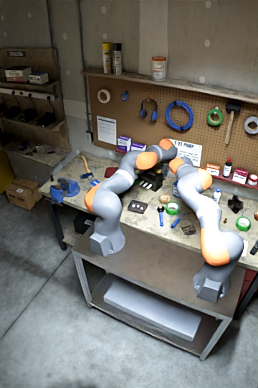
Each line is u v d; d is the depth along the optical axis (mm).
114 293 2220
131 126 2352
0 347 1961
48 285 2530
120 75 2039
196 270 1664
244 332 2078
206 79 1859
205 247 1334
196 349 1873
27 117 2666
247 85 1743
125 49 2011
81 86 2390
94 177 2485
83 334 2130
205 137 2084
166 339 1969
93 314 2293
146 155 1838
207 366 1864
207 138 2081
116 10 1862
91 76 2256
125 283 2301
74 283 2560
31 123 2656
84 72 2137
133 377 1822
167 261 1731
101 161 2691
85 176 2465
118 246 1796
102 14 1926
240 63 1686
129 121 2333
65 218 3292
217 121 1922
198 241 1870
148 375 1833
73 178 2476
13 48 2478
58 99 2572
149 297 2184
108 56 2011
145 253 1788
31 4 2133
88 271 2680
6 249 2876
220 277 1411
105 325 2206
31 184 3455
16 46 2473
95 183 2351
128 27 1900
